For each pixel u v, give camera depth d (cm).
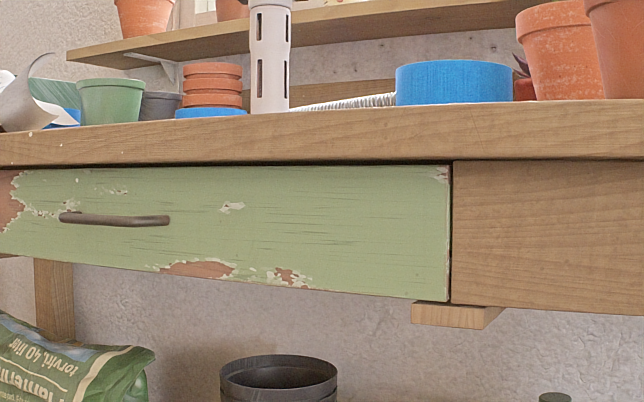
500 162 42.4
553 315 98.3
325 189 48.7
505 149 38.4
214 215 53.9
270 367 108.8
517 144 38.0
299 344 121.4
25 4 161.1
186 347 135.3
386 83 109.0
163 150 51.7
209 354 132.2
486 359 103.8
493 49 102.0
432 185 44.6
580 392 96.1
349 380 116.4
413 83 55.2
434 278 44.7
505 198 42.3
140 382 102.4
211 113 91.8
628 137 34.8
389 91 108.8
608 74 42.1
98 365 100.0
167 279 137.2
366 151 43.0
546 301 41.1
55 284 144.1
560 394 82.5
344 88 112.9
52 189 64.4
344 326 116.7
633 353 92.0
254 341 126.5
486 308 43.9
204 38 110.8
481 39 102.9
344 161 53.7
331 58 116.5
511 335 101.7
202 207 54.6
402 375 111.3
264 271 51.6
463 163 43.7
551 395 82.4
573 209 40.1
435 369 108.3
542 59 63.6
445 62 53.4
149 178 57.5
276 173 50.8
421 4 90.2
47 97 97.8
